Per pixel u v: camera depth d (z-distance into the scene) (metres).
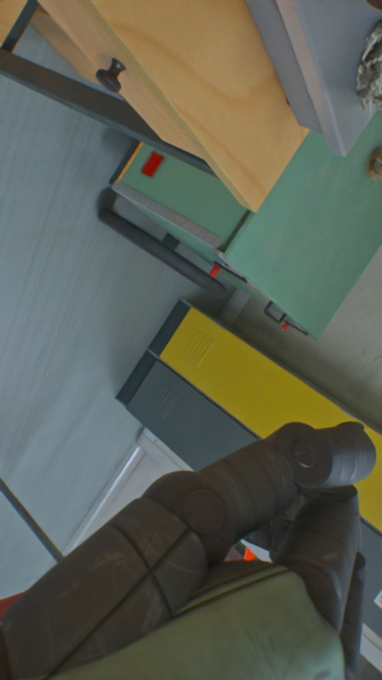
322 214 1.296
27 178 1.401
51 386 1.986
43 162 1.412
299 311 1.562
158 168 1.203
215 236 1.088
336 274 1.638
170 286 2.235
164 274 2.151
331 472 0.153
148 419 2.265
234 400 2.095
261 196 0.671
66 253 1.665
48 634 0.095
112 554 0.109
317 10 0.402
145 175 1.217
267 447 0.146
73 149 1.463
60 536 2.754
